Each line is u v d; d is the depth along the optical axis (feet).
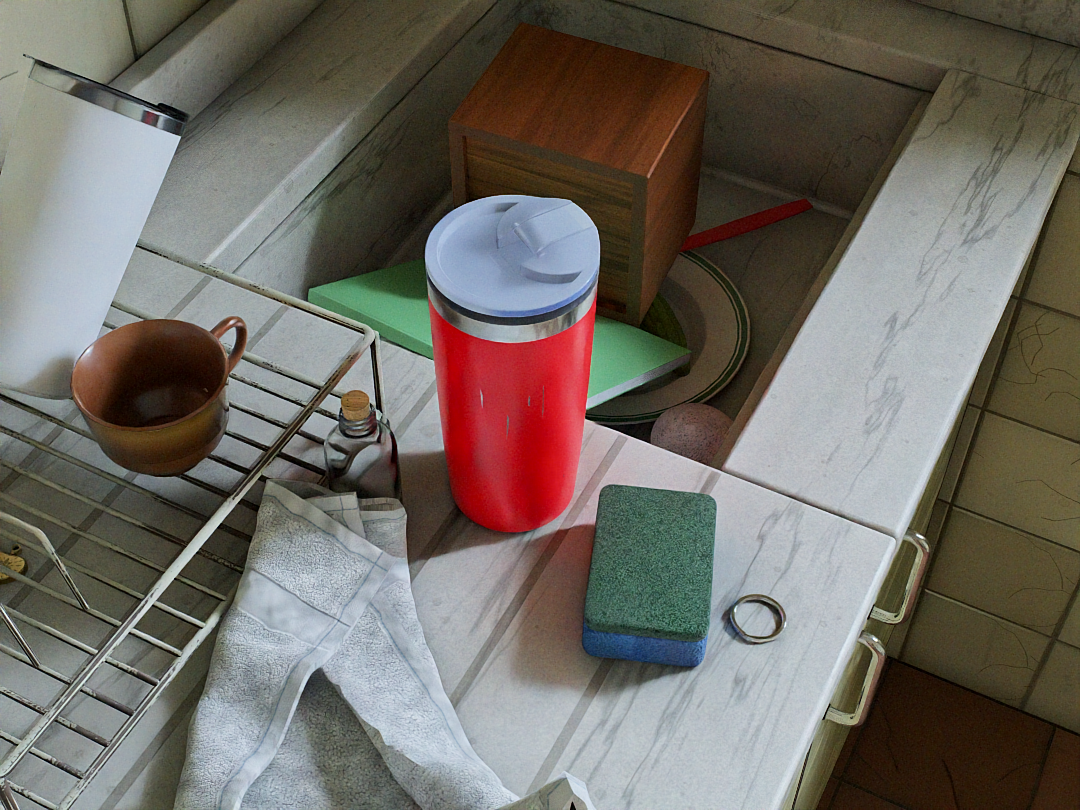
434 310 2.459
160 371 2.831
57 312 2.732
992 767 5.726
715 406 3.795
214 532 2.802
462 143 3.552
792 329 3.326
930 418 3.019
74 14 3.241
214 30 3.597
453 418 2.610
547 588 2.726
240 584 2.590
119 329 2.745
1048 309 4.580
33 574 2.732
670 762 2.492
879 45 3.902
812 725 2.546
